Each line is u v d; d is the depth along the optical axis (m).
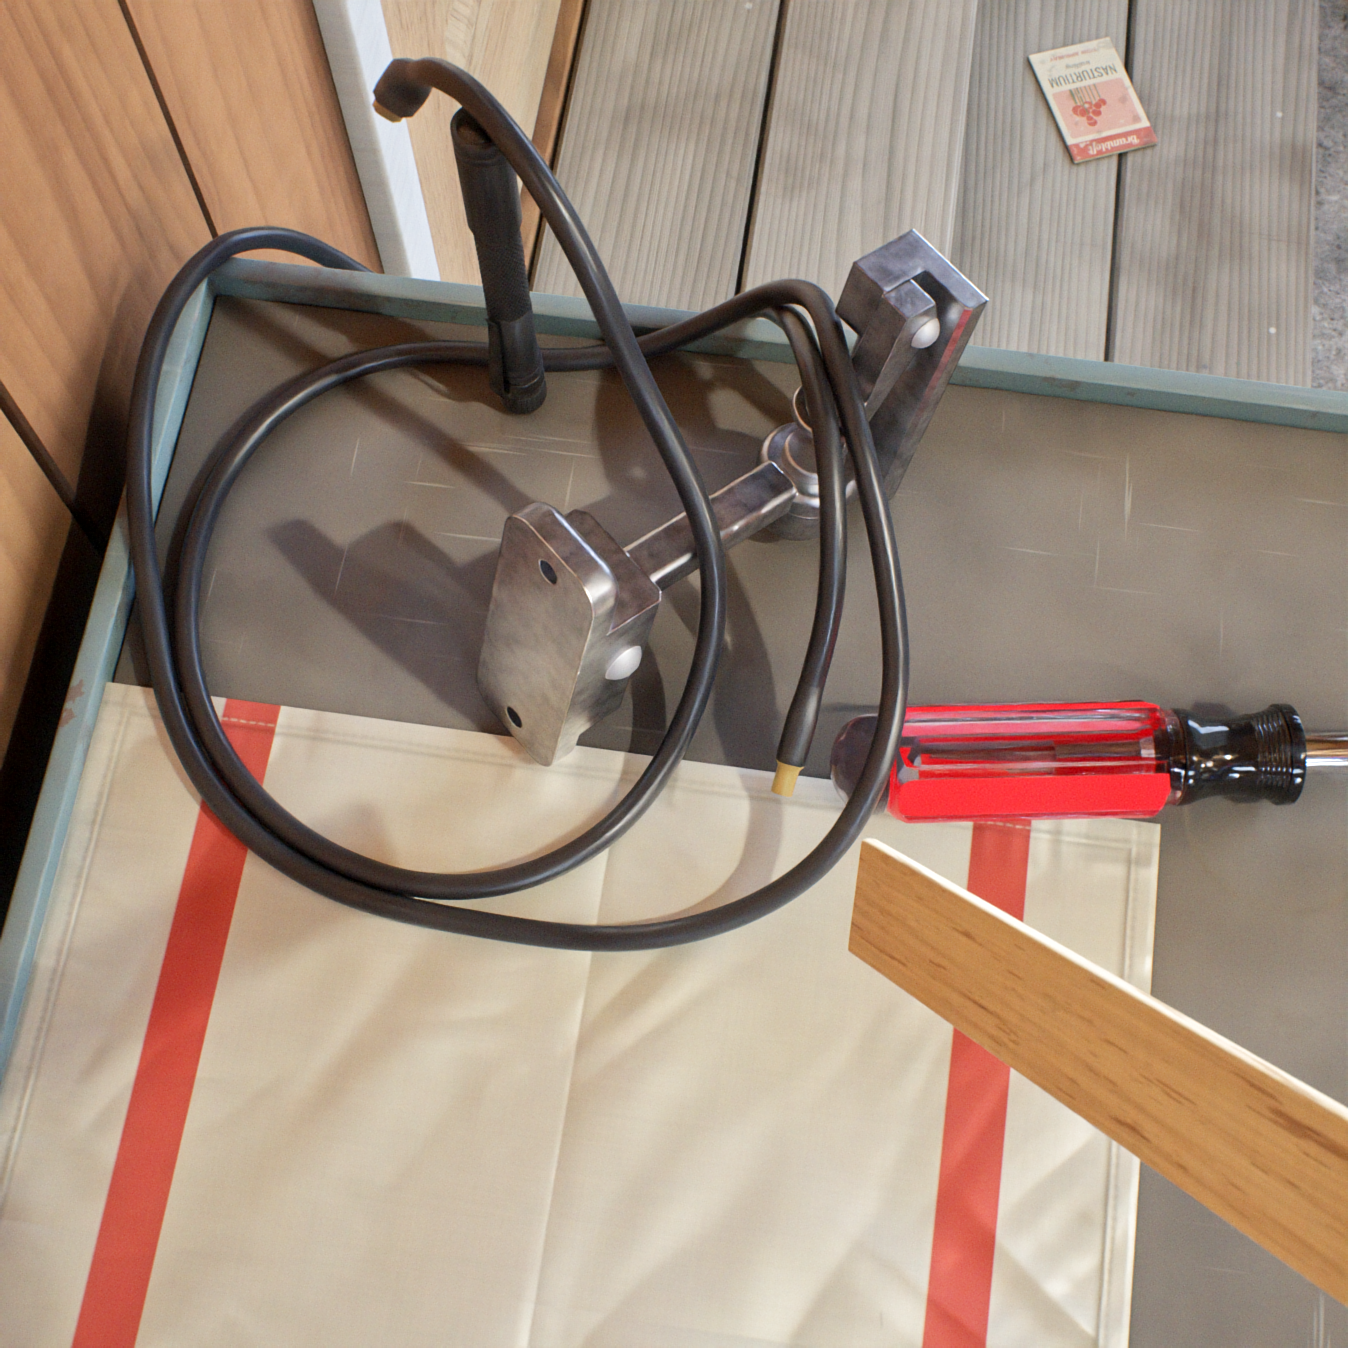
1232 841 0.547
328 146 0.835
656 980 0.533
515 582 0.502
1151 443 0.593
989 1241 0.507
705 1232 0.509
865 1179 0.513
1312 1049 0.525
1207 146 1.581
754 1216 0.510
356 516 0.587
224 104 0.691
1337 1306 0.501
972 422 0.596
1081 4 1.635
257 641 0.572
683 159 1.365
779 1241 0.508
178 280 0.592
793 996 0.531
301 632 0.573
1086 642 0.570
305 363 0.606
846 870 0.544
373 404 0.601
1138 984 0.531
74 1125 0.520
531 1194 0.513
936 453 0.593
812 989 0.532
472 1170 0.515
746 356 0.607
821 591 0.520
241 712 0.563
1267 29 1.624
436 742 0.559
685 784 0.554
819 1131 0.518
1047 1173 0.513
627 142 1.370
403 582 0.579
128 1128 0.520
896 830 0.548
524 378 0.574
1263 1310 0.501
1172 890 0.542
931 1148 0.516
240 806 0.546
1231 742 0.529
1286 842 0.547
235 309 0.614
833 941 0.537
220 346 0.609
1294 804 0.551
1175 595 0.575
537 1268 0.506
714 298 1.323
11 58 0.512
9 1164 0.516
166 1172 0.515
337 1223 0.510
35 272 0.547
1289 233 1.550
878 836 0.547
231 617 0.575
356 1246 0.508
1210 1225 0.509
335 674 0.568
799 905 0.540
